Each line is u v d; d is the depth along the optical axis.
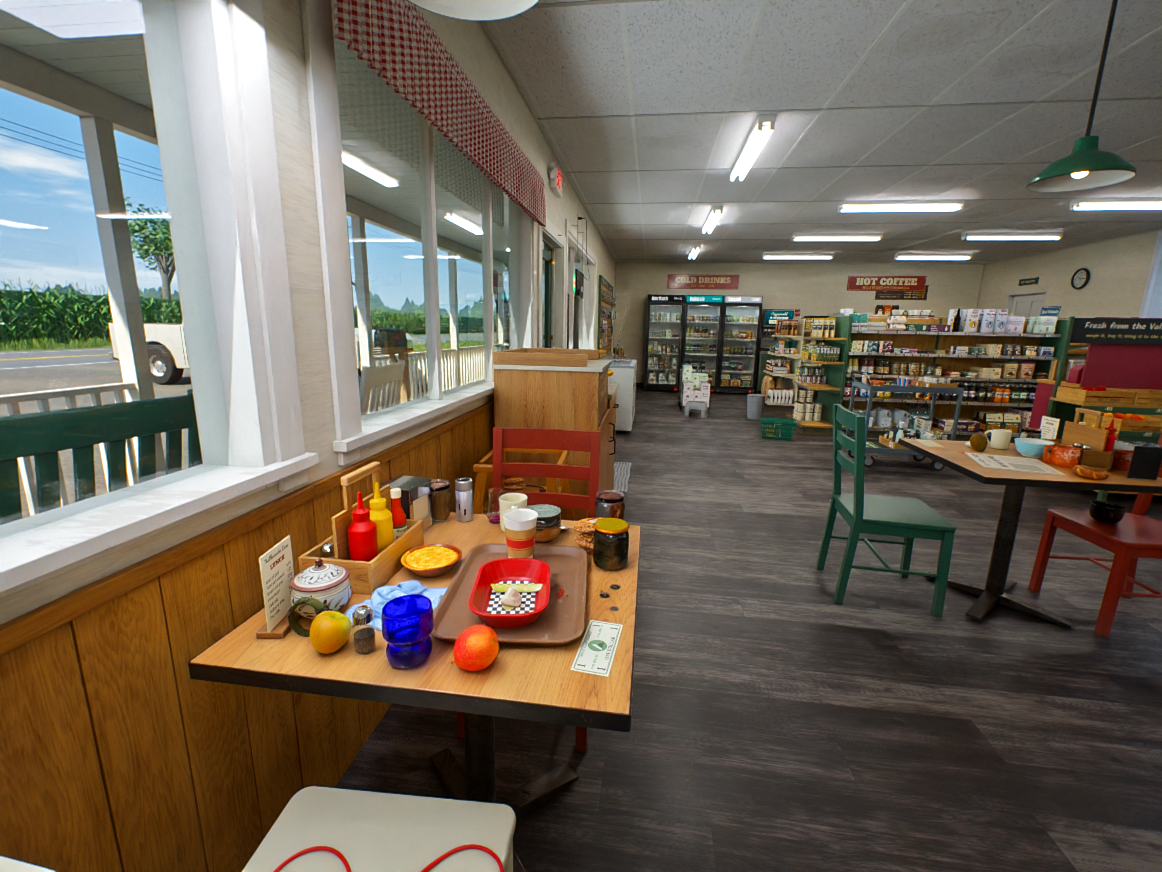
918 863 1.290
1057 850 1.329
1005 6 2.169
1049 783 1.528
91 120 3.057
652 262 10.892
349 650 0.907
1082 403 4.255
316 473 1.338
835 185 4.880
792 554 3.055
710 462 5.122
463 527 1.465
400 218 6.734
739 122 3.441
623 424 6.391
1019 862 1.297
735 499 4.022
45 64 2.794
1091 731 1.732
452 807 0.930
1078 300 7.810
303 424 1.278
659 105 3.203
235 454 1.152
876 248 8.501
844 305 10.572
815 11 2.229
